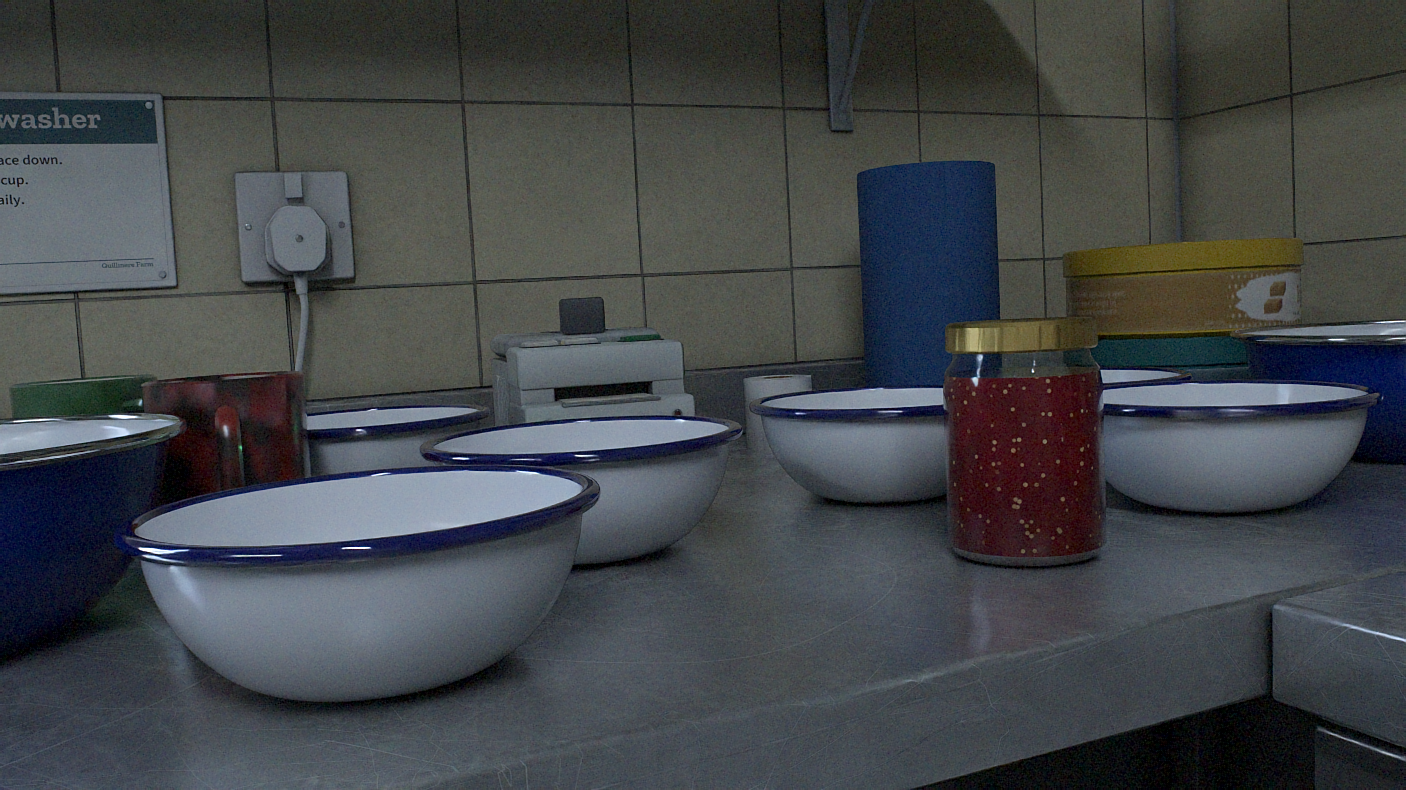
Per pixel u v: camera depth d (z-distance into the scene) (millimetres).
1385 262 1025
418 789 293
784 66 1041
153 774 302
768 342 1049
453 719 335
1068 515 472
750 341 1041
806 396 735
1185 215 1239
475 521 451
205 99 848
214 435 554
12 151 795
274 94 867
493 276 943
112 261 825
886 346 922
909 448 605
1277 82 1115
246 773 301
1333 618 387
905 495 627
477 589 332
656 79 992
